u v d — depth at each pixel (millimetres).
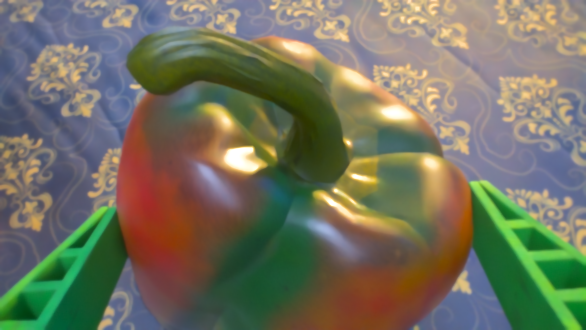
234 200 73
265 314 80
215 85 86
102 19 350
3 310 75
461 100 286
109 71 324
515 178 259
